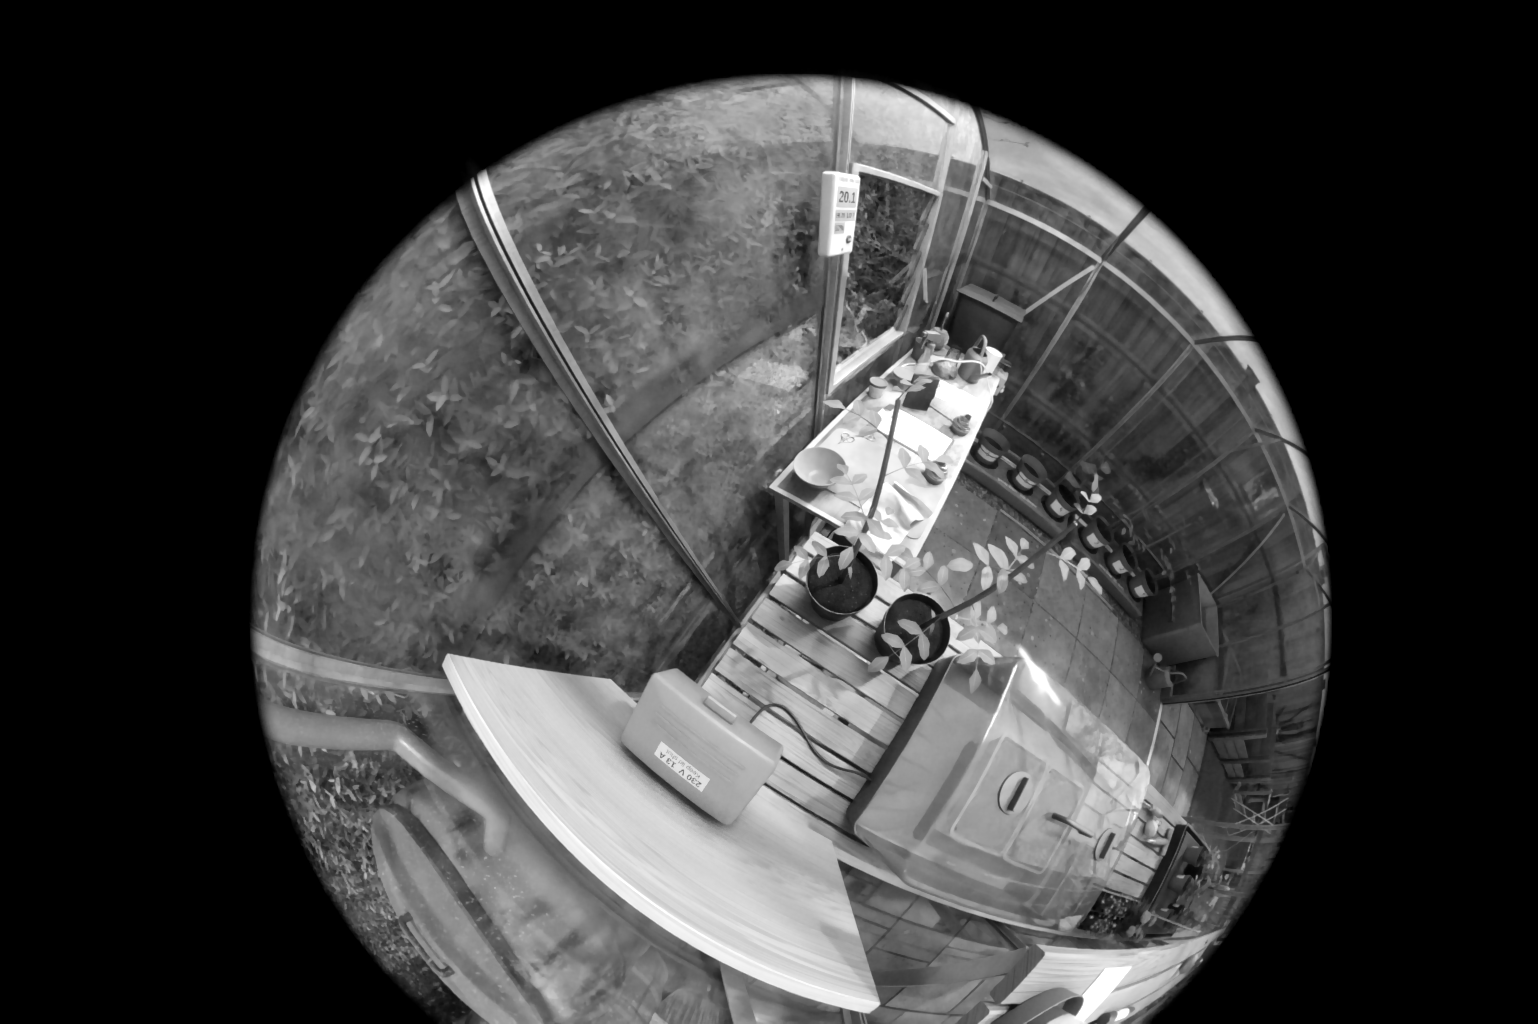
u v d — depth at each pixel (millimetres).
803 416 1110
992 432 1492
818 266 523
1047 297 657
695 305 412
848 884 1101
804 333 715
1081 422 1249
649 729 304
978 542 1556
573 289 233
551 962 138
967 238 710
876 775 504
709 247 317
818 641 603
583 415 243
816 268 519
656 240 244
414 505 211
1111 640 1399
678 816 285
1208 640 834
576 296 242
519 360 241
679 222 246
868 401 795
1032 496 1537
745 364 669
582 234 161
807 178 258
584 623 755
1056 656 1379
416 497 213
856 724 561
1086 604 1464
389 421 120
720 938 147
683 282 361
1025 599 1468
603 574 735
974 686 298
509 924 137
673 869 198
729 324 513
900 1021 761
